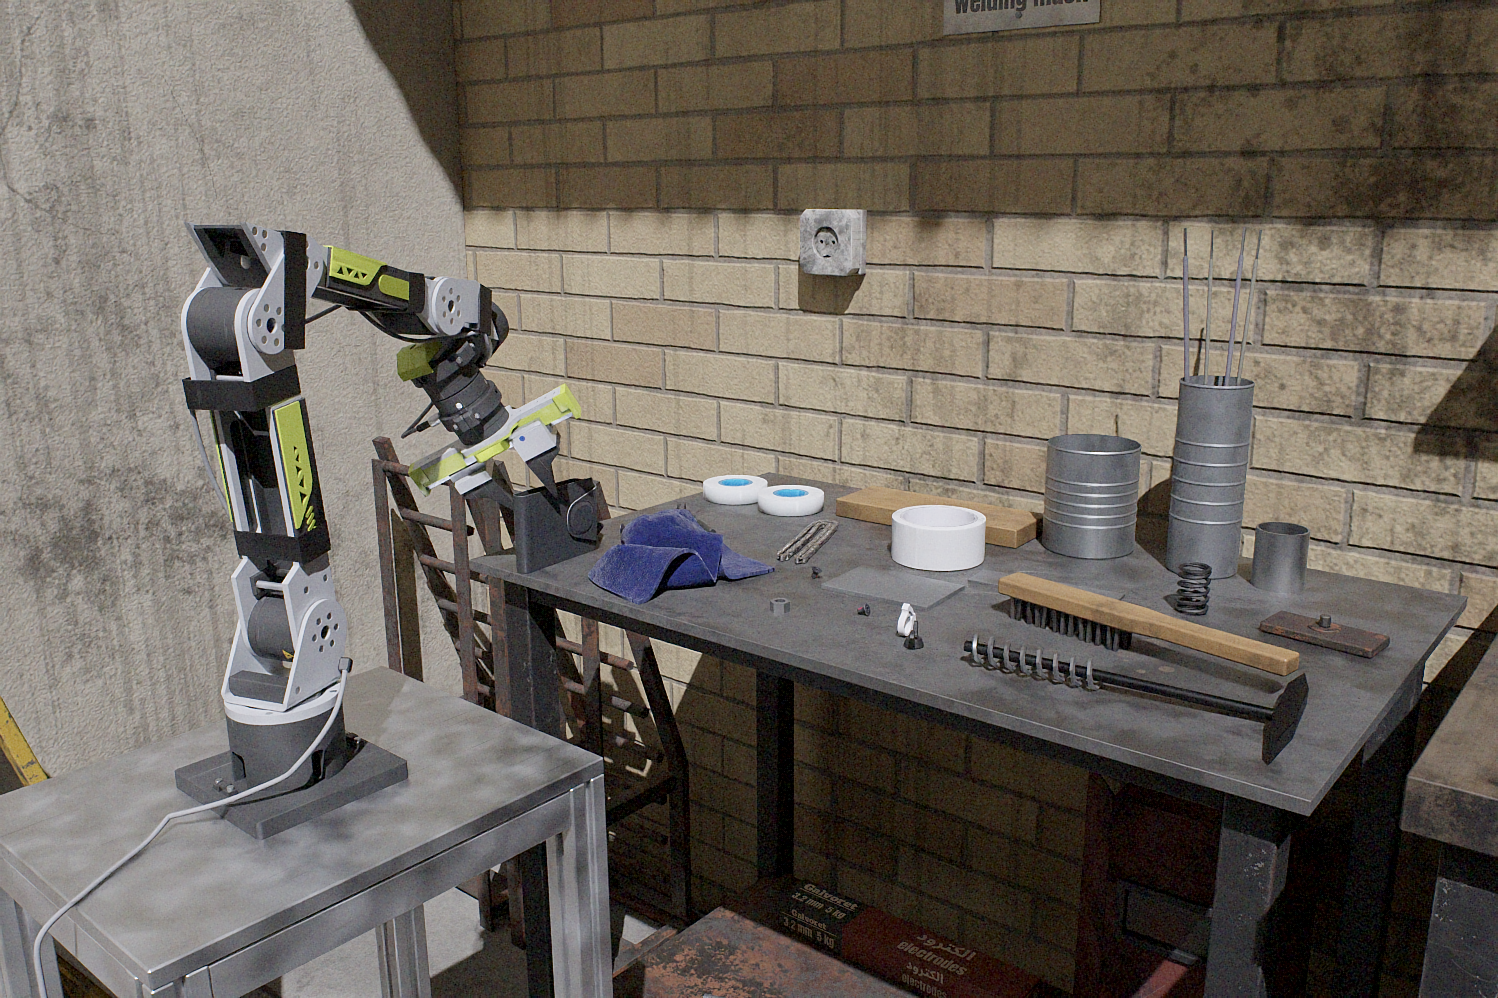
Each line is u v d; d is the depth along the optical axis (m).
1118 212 1.413
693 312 1.853
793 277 1.723
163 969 0.821
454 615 2.151
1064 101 1.428
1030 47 1.441
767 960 1.628
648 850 2.160
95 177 1.667
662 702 1.869
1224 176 1.331
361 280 1.053
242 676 1.032
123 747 1.815
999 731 1.007
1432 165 1.204
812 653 1.091
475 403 1.235
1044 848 1.642
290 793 1.021
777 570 1.322
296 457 0.998
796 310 1.731
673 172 1.825
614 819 1.828
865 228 1.628
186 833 0.987
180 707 1.876
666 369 1.911
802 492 1.573
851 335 1.680
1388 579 1.304
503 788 1.059
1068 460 1.337
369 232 2.006
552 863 1.131
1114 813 1.373
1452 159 1.192
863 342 1.670
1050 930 1.661
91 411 1.710
